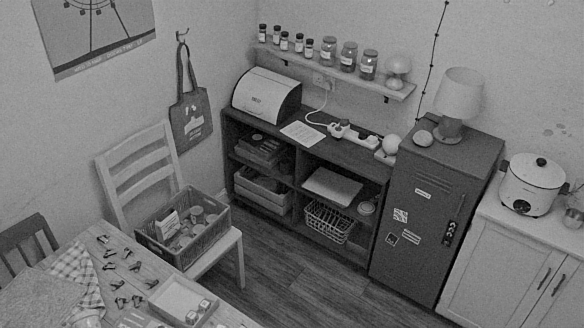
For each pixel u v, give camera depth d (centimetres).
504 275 209.7
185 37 222.1
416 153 202.4
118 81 198.7
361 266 264.8
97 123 198.1
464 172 193.2
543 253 192.1
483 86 189.5
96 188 212.0
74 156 194.6
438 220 214.9
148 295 171.2
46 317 161.3
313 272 273.9
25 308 163.5
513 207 196.0
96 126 198.2
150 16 198.1
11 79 159.1
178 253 203.0
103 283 174.2
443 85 193.2
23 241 189.3
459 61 208.0
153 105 222.0
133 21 192.0
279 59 268.9
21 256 191.3
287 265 276.9
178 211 238.0
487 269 213.6
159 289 168.9
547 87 191.8
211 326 162.7
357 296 262.3
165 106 229.2
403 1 208.8
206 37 234.5
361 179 272.0
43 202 190.3
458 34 202.1
